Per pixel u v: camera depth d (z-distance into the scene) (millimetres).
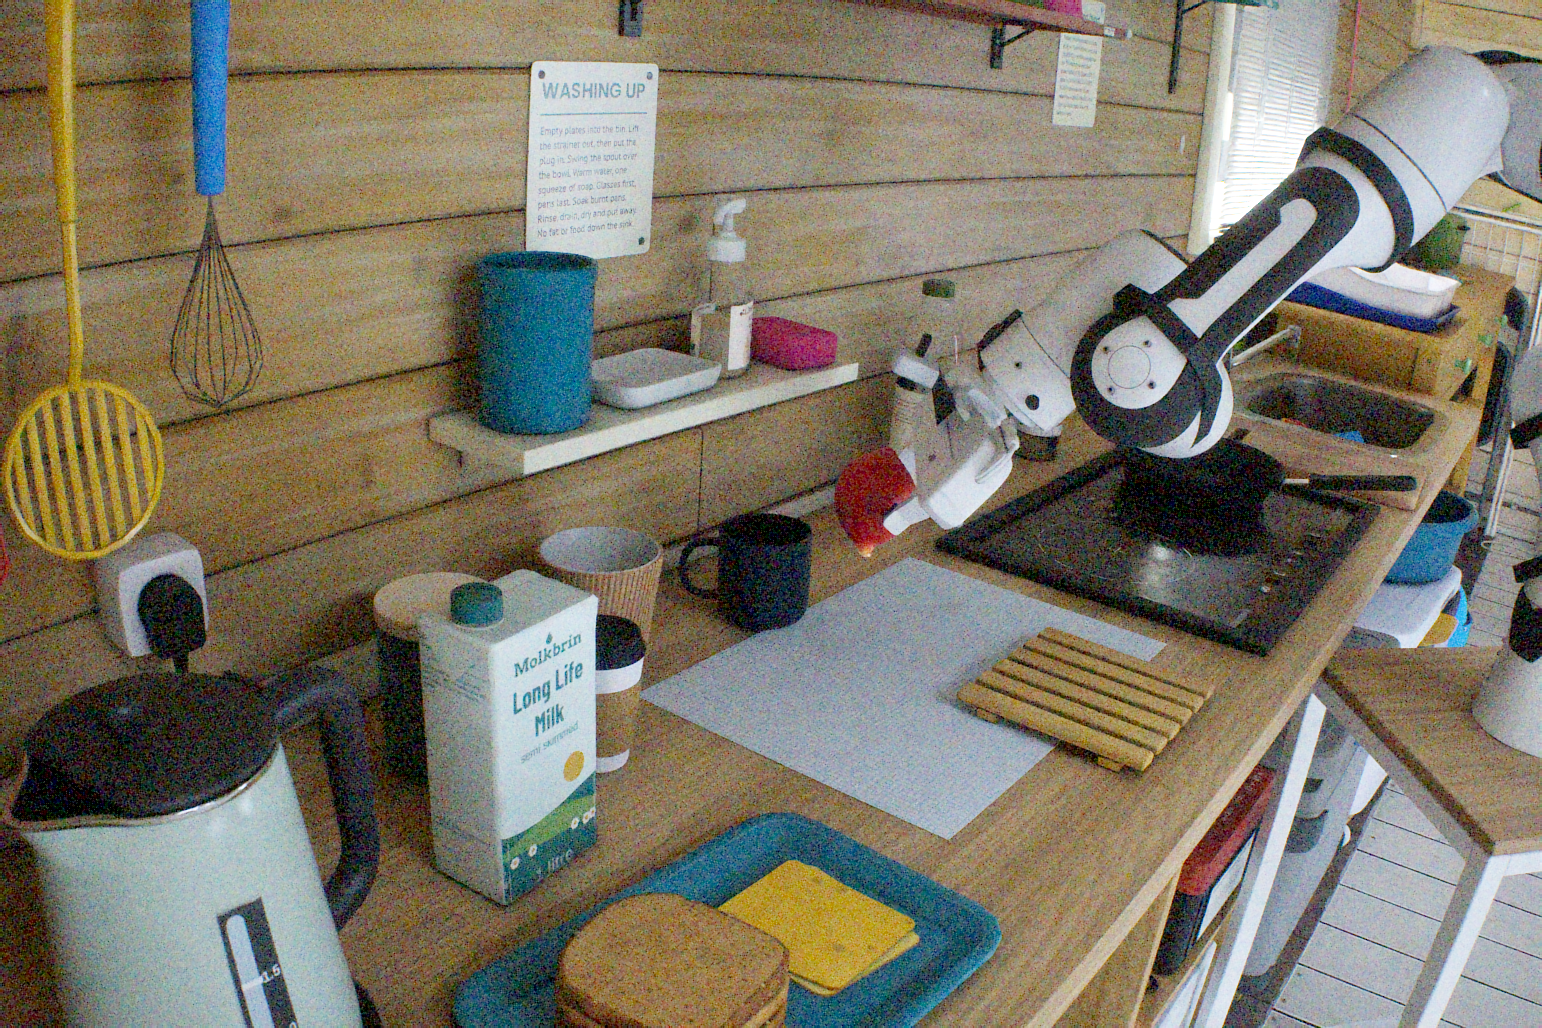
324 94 795
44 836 438
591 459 1129
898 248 1436
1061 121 1682
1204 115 2144
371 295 881
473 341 974
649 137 1059
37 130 638
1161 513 1499
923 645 1127
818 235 1303
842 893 767
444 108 881
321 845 781
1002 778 922
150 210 718
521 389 913
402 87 845
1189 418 841
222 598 846
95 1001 471
